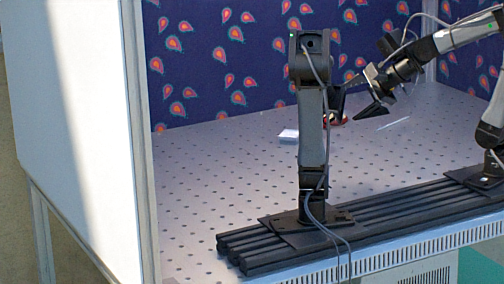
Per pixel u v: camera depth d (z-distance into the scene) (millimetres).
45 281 2920
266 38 3085
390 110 3116
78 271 3267
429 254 2250
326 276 2131
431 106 3140
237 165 2708
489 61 3125
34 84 2452
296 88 2072
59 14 2118
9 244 3121
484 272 3205
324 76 2052
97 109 1993
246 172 2656
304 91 2072
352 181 2569
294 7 3099
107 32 1838
